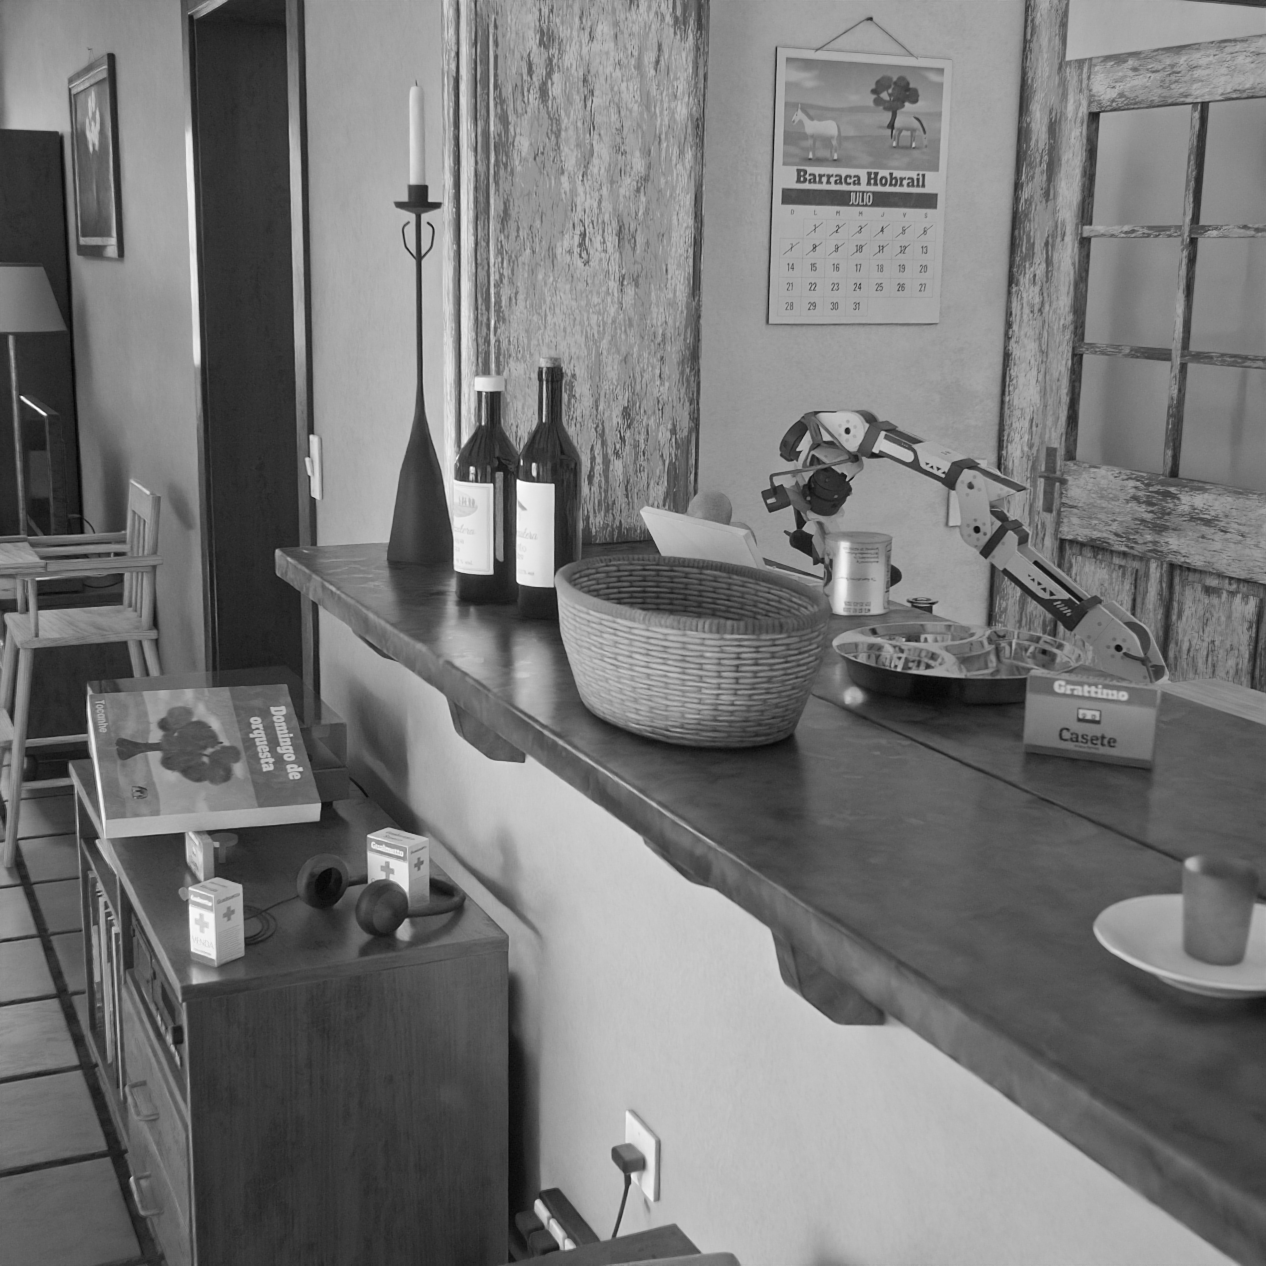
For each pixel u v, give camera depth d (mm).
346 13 2951
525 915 2483
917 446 2535
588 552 2470
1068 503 4450
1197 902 1028
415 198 2288
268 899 2515
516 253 2403
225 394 4275
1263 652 3924
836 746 1511
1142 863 1229
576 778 1497
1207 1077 908
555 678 1736
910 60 2902
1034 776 1432
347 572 2288
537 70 2364
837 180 2890
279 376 4321
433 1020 2382
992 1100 1472
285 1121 2319
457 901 2468
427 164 2626
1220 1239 813
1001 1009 986
